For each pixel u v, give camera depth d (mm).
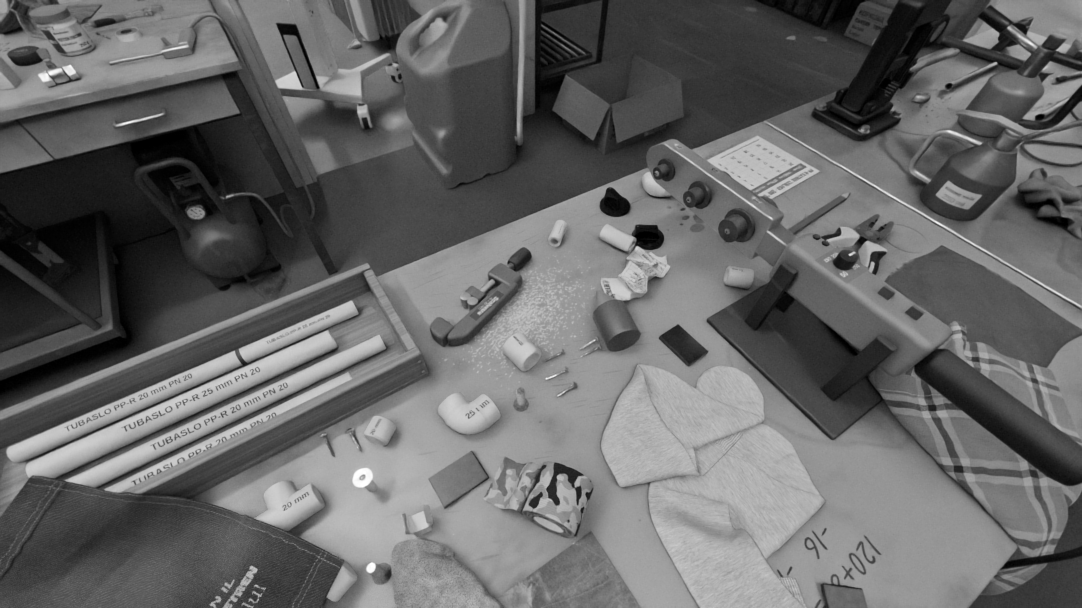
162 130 1171
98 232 1631
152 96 1113
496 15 1761
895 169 819
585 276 647
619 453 479
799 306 611
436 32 1776
